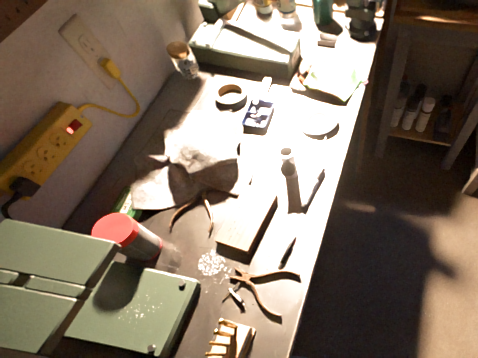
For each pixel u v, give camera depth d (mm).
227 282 575
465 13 1042
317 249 607
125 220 522
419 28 1134
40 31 545
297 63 855
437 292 1456
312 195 662
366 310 1415
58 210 619
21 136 542
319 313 1407
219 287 571
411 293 1453
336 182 678
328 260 1522
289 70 802
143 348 496
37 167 548
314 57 867
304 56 869
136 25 713
